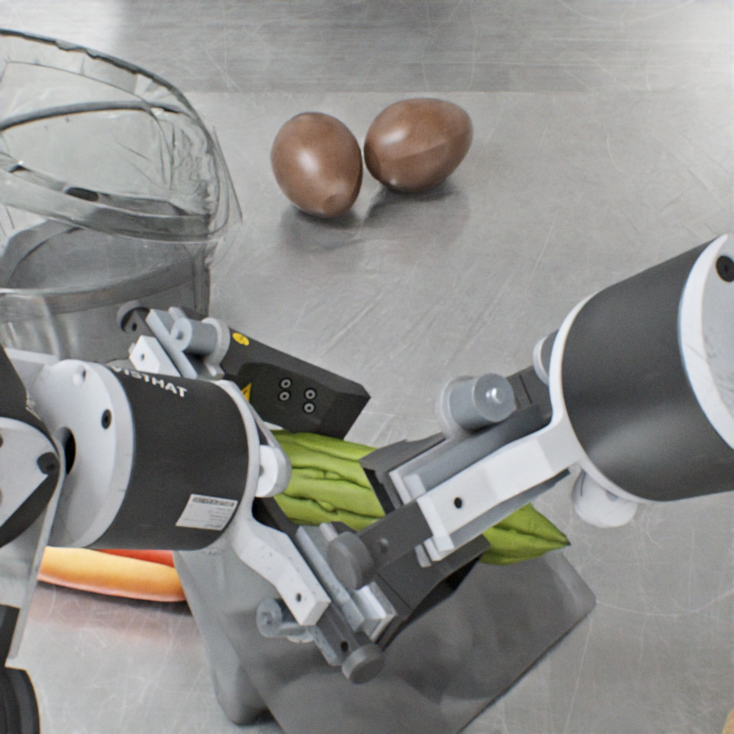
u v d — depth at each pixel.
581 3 0.840
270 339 0.690
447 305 0.710
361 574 0.266
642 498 0.291
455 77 0.882
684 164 0.814
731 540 0.577
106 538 0.351
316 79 0.885
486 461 0.282
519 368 0.669
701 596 0.554
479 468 0.282
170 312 0.454
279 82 0.888
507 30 0.855
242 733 0.506
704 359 0.242
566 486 0.604
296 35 0.862
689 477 0.267
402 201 0.788
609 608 0.550
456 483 0.278
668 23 0.849
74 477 0.350
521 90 0.888
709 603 0.551
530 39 0.860
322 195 0.738
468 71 0.878
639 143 0.834
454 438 0.299
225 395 0.382
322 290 0.722
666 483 0.275
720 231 0.758
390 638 0.393
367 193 0.795
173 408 0.359
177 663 0.532
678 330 0.249
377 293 0.719
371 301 0.713
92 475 0.344
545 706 0.513
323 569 0.369
